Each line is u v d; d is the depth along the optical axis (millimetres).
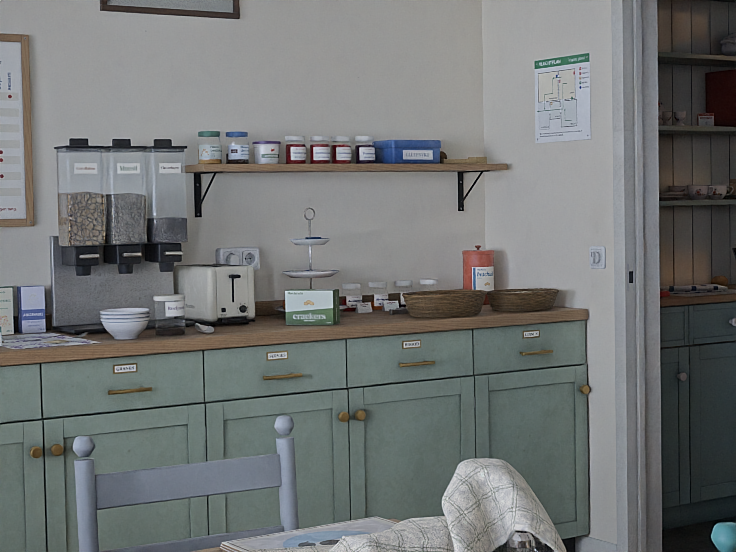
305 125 4977
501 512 1984
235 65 4821
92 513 2193
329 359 4377
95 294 4465
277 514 4293
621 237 4775
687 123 5957
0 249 4399
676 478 5401
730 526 1527
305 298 4461
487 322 4686
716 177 6060
